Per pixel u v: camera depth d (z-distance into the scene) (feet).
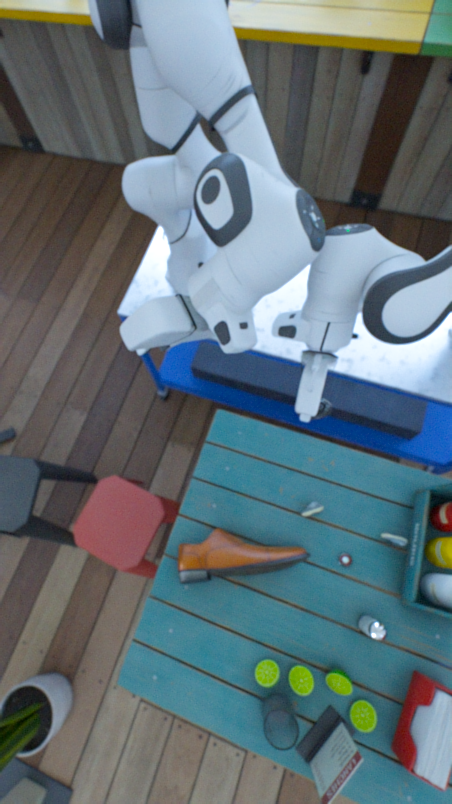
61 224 7.689
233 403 5.378
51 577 5.561
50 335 6.884
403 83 5.111
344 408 4.776
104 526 4.229
